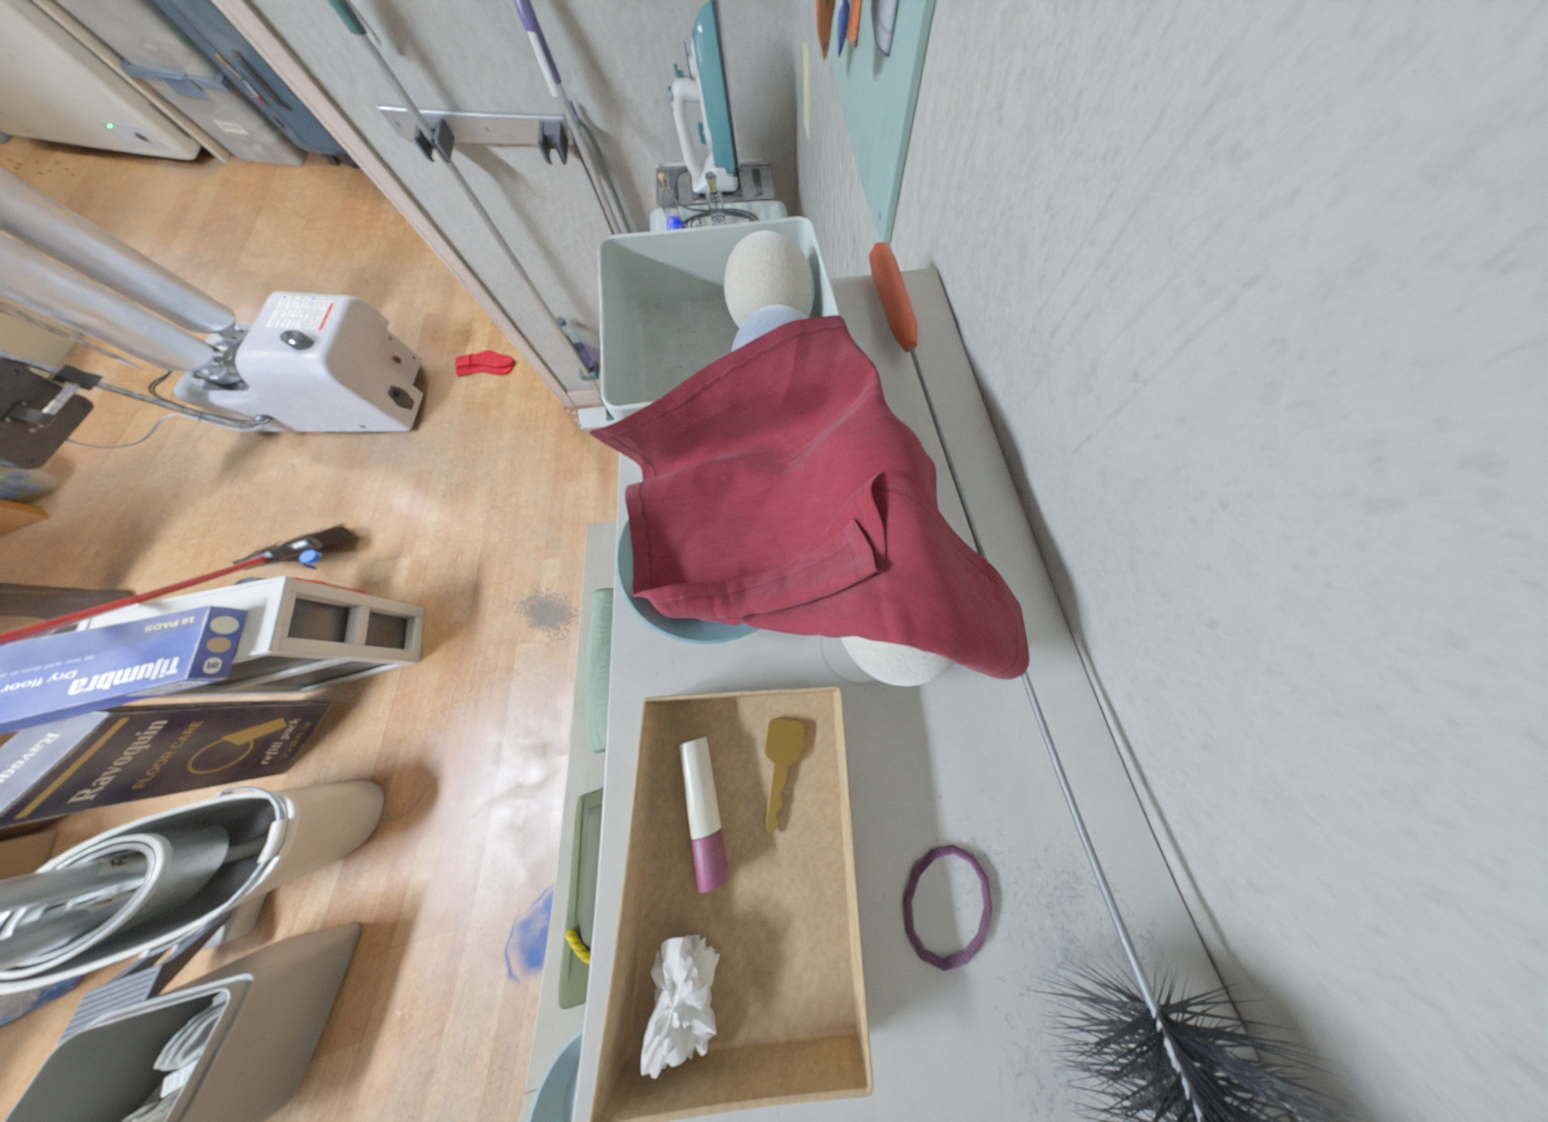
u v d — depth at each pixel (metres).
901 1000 0.197
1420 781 0.132
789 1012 0.194
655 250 0.316
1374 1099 0.164
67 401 1.536
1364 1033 0.160
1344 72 0.133
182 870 1.145
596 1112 0.167
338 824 1.252
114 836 1.159
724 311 0.360
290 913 1.292
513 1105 1.149
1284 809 0.165
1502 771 0.120
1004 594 0.237
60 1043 1.118
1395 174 0.124
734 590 0.239
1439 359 0.119
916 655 0.194
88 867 1.107
